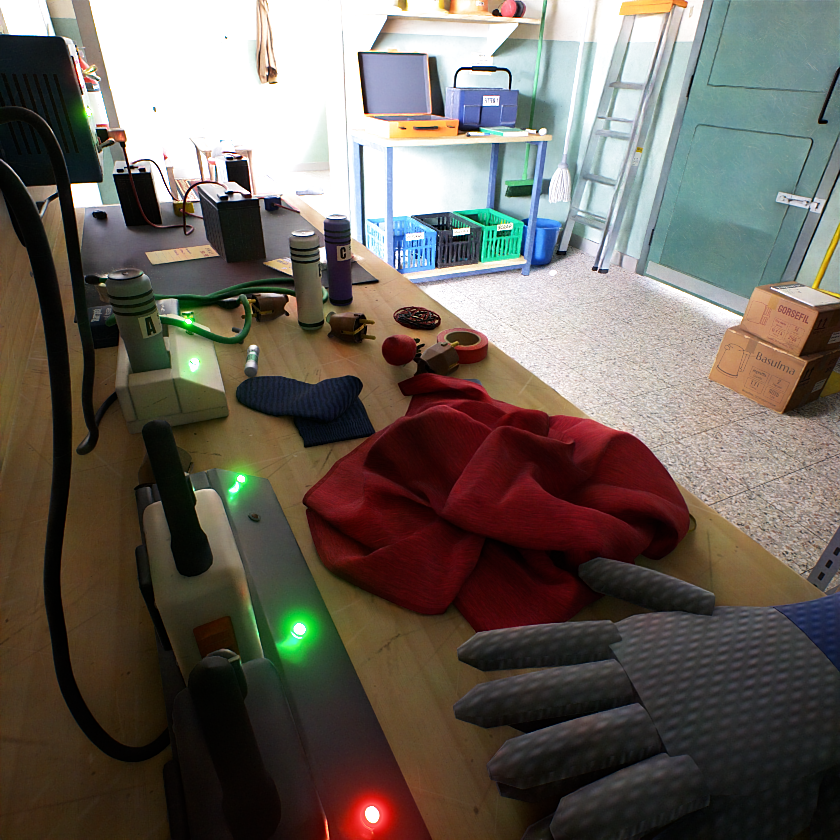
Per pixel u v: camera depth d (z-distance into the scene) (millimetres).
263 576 302
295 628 278
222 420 515
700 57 2873
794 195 2607
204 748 151
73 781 259
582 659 281
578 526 341
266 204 1178
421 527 393
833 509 1713
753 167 2753
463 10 2831
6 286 589
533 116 3453
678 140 3092
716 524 414
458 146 3415
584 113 3677
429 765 269
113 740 262
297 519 408
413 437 433
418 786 261
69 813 248
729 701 257
